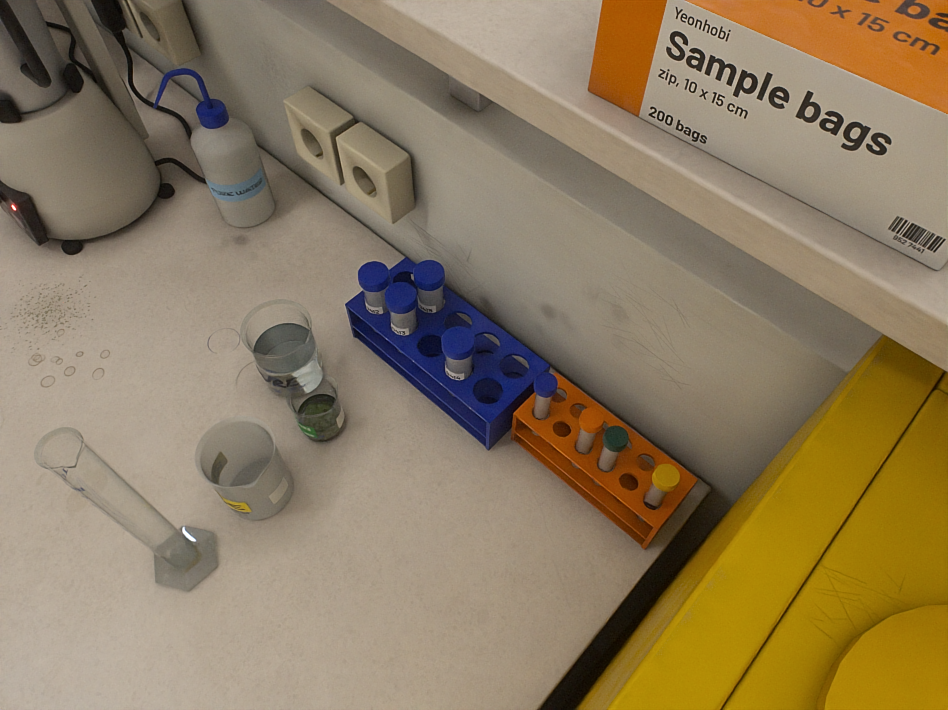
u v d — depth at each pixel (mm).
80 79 819
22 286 881
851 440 387
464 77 433
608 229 603
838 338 534
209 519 719
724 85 334
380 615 669
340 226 942
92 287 881
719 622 334
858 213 330
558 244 668
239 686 635
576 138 398
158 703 627
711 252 580
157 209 955
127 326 849
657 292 611
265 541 707
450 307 789
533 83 397
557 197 625
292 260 909
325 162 813
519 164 635
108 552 700
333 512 724
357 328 818
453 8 436
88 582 684
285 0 773
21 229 932
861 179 319
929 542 357
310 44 755
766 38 306
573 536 713
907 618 323
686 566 669
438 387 775
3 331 843
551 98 392
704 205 363
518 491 739
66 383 805
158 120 1054
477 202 721
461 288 869
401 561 698
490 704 629
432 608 673
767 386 588
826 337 534
